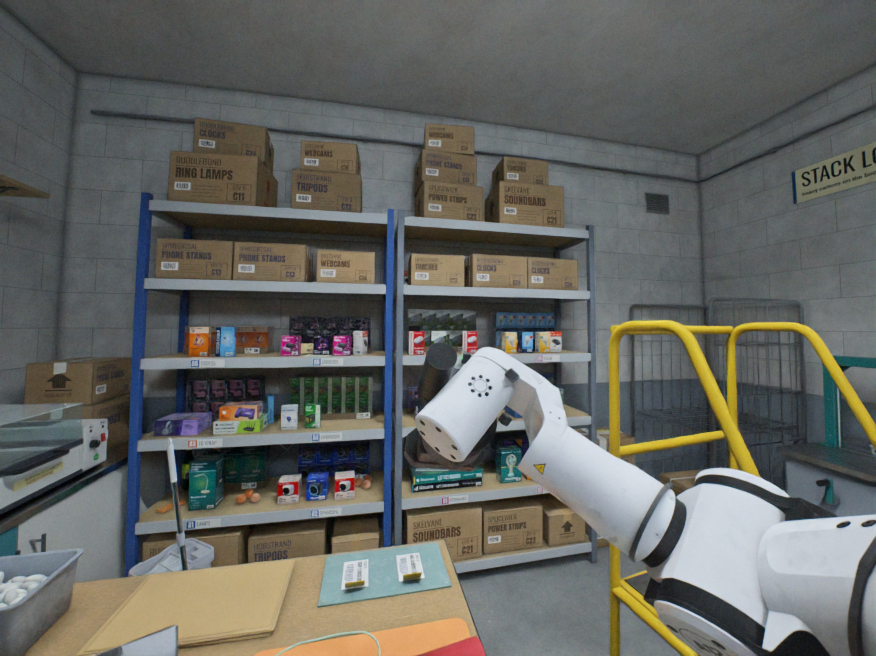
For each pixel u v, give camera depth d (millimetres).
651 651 1510
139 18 1647
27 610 567
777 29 1696
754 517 269
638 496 307
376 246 2350
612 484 316
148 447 1617
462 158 2148
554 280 2182
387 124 2406
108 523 1514
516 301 2542
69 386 1604
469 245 2481
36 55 1737
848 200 2022
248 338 1997
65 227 1951
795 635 208
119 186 2022
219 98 2169
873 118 1912
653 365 2802
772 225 2430
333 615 669
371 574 781
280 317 2194
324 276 1869
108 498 1515
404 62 1969
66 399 1599
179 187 1748
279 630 632
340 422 1984
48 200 1842
